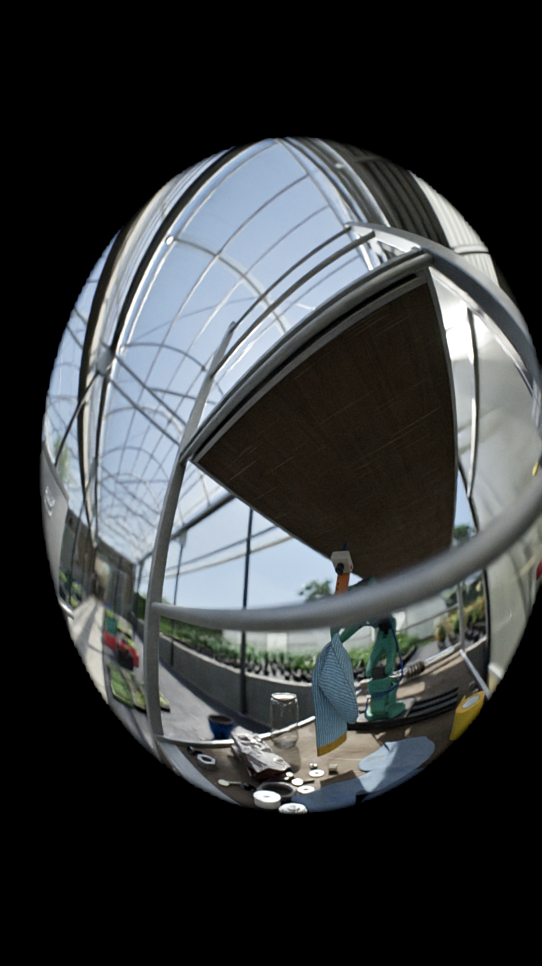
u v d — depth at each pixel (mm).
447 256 116
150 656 226
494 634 773
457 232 811
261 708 1934
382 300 220
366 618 87
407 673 658
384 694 321
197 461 433
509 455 1167
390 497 532
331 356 287
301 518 596
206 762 133
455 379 1866
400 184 709
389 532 678
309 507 557
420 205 816
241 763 181
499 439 1302
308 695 1729
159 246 1110
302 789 117
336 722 229
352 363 293
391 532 679
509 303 51
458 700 209
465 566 63
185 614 184
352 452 421
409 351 267
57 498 284
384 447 409
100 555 7573
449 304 1532
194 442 378
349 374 306
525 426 1005
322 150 600
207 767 125
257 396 332
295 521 607
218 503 4444
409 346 262
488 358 1550
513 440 1145
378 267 193
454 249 968
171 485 384
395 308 226
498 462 1268
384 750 187
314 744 288
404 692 511
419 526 665
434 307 209
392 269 180
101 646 1474
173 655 3623
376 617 85
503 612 783
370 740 254
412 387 310
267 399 339
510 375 1238
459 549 68
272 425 376
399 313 230
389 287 201
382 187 843
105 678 734
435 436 381
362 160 550
